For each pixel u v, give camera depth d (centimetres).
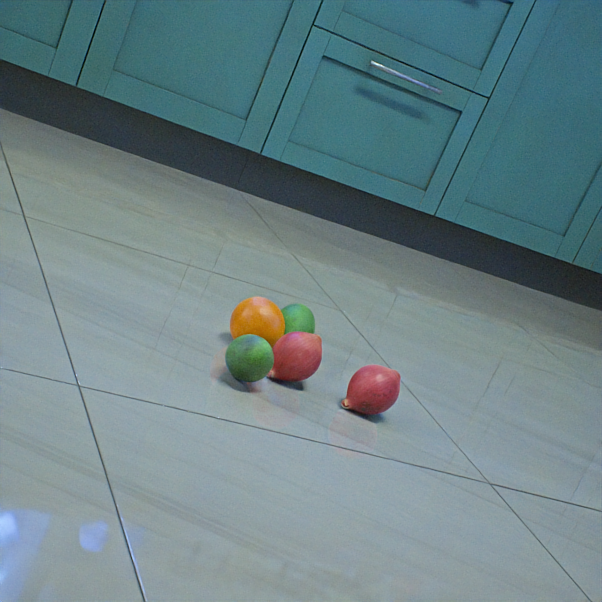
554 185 294.9
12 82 247.8
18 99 249.6
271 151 265.6
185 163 267.1
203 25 249.8
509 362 226.5
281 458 137.2
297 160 268.6
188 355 156.6
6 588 92.1
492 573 132.0
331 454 144.7
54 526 103.1
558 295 316.6
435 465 156.4
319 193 281.1
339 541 123.3
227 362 152.7
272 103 261.0
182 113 255.3
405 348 204.9
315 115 266.3
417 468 152.6
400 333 213.0
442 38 268.7
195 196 248.9
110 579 98.9
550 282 314.0
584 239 304.0
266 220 256.1
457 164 283.3
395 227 291.7
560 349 256.4
